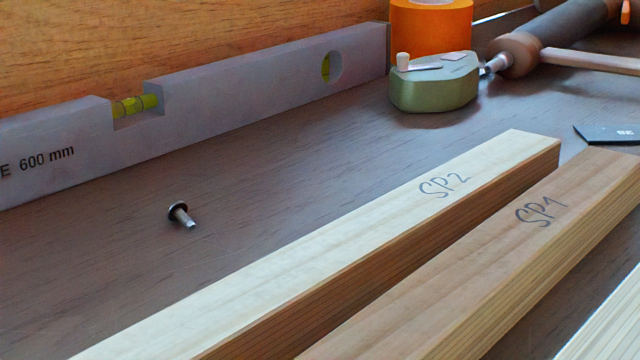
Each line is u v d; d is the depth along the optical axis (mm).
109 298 380
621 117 631
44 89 542
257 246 429
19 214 471
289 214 467
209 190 502
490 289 327
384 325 302
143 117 552
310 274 340
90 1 553
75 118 498
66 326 358
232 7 660
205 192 499
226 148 574
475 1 977
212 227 452
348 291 351
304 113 649
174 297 381
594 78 741
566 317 361
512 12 1051
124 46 585
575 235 392
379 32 732
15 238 441
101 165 522
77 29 551
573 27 780
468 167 453
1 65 513
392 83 660
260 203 482
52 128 487
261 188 504
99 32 565
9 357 336
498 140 496
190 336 297
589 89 707
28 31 522
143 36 596
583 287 386
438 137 591
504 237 371
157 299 379
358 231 378
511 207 402
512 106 662
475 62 682
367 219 390
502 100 678
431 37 762
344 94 700
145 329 301
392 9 781
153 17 599
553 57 719
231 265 410
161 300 378
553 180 434
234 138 594
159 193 498
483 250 359
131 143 537
